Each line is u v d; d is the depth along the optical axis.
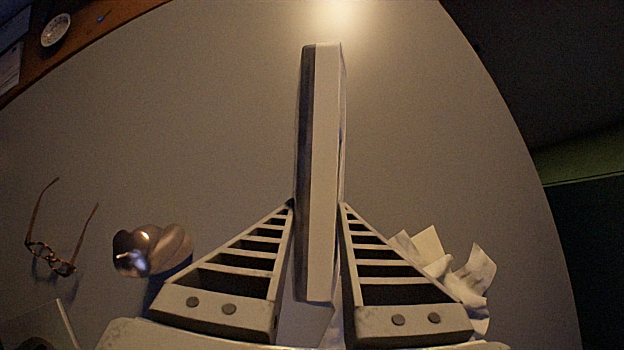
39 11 0.467
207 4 0.451
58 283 0.344
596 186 0.377
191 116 0.411
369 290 0.089
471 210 0.415
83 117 0.398
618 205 0.337
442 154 0.427
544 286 0.400
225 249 0.101
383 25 0.464
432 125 0.435
